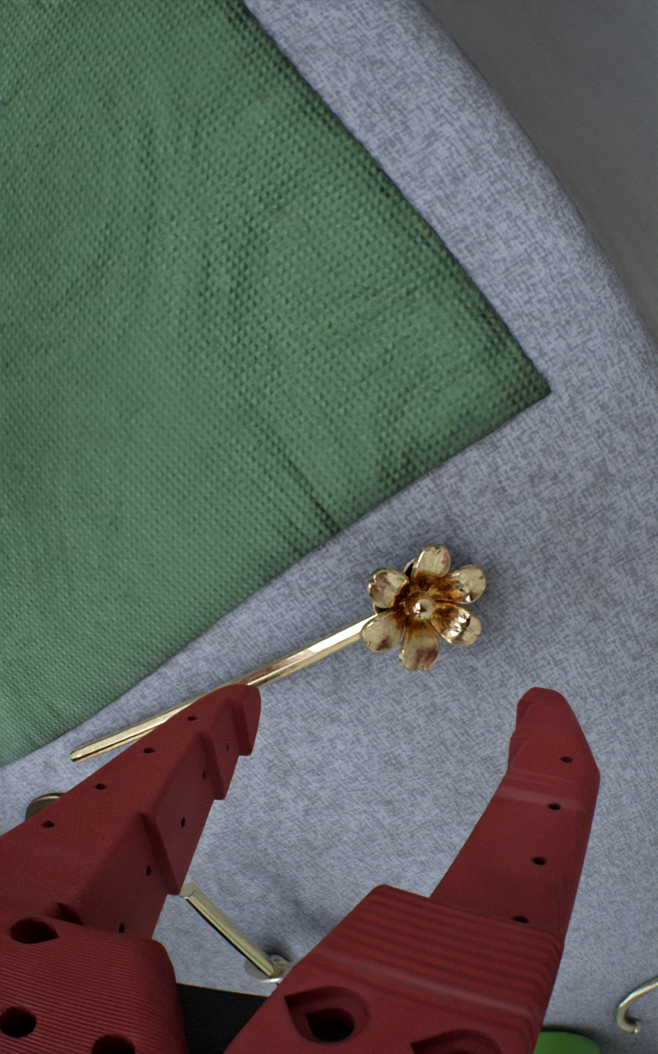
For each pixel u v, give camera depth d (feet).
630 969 0.659
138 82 0.364
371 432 0.442
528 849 0.242
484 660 0.502
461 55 0.358
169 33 0.350
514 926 0.170
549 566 0.469
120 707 0.553
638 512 0.447
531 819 0.258
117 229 0.404
